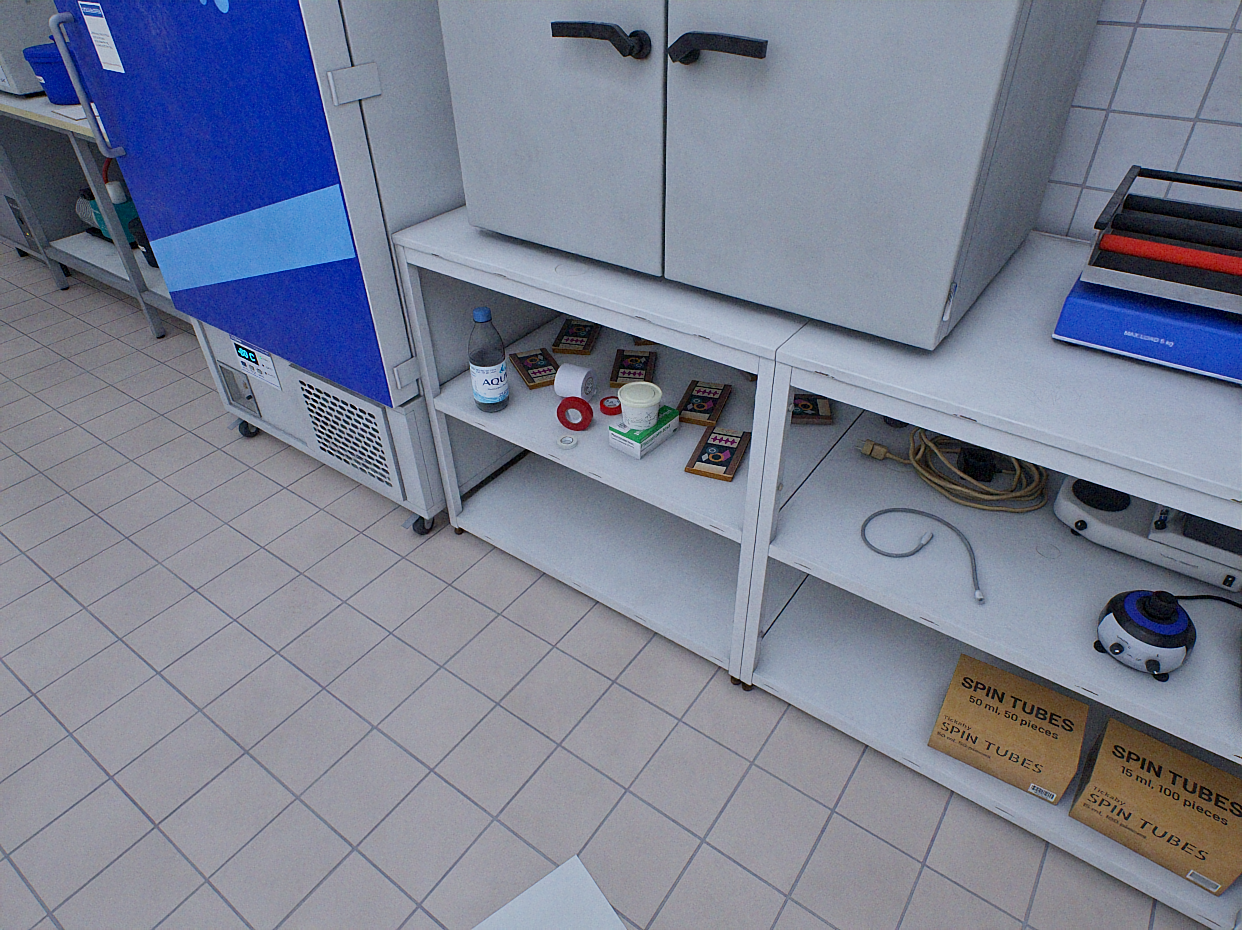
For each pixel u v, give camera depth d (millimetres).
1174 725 1222
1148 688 1265
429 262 1741
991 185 1168
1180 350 1193
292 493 2476
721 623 1914
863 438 1837
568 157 1466
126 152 2112
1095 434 1095
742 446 1787
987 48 988
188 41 1688
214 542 2297
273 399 2449
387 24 1586
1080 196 1652
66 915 1469
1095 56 1519
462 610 2066
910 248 1172
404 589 2131
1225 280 1210
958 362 1261
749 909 1457
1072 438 1088
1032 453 1137
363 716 1809
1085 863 1514
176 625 2041
